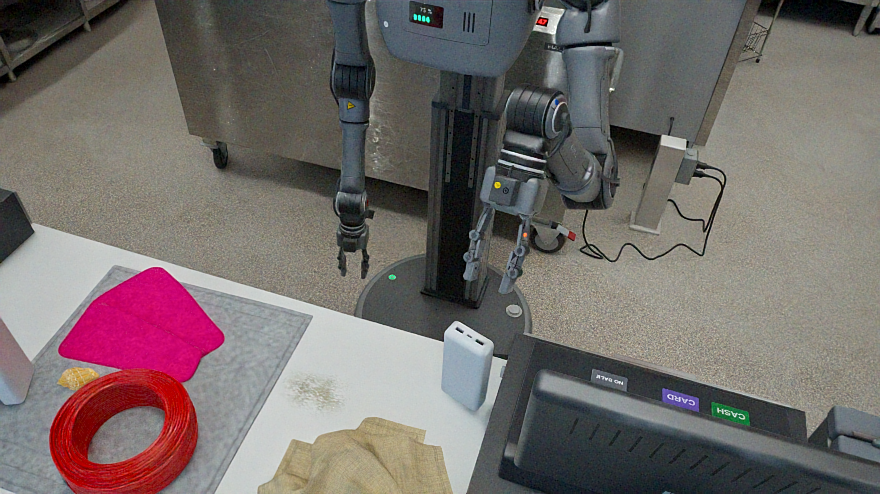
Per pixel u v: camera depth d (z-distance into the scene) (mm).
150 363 1013
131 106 3071
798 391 2053
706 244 2507
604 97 1090
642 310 2274
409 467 893
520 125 851
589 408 477
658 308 2283
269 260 2385
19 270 1154
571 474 621
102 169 2728
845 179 2857
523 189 853
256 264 2369
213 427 945
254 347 1049
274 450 927
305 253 2417
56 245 1201
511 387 892
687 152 2324
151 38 3552
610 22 1050
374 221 2554
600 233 2549
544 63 1905
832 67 3592
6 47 3196
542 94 834
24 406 955
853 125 3174
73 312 1085
